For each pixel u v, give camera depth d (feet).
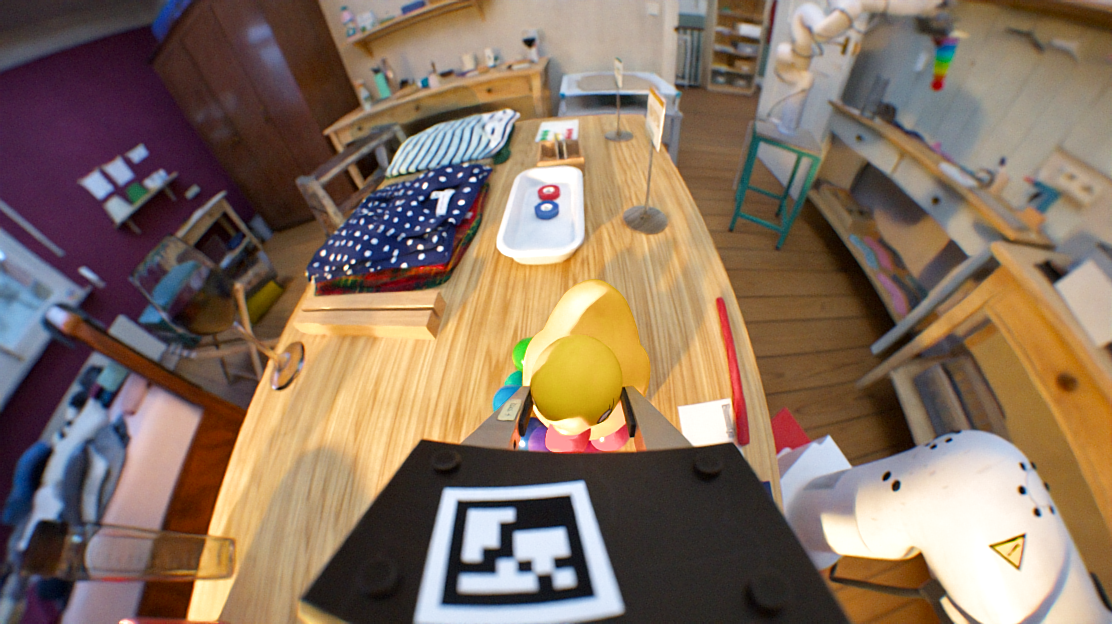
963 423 1.193
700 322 0.880
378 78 5.279
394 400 0.849
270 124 4.569
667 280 0.997
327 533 0.585
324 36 4.203
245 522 0.574
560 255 1.056
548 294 1.026
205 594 0.380
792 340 3.255
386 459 0.732
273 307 5.198
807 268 3.929
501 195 1.461
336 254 1.148
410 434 0.777
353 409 0.839
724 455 0.165
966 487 0.170
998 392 1.262
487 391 0.839
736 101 9.797
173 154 4.147
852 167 3.803
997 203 1.018
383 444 0.761
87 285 2.306
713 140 7.030
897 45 1.891
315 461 0.728
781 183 5.509
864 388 2.593
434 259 1.043
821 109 3.503
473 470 0.169
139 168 3.245
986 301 0.968
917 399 1.784
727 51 9.124
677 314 0.910
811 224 4.565
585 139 1.795
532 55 4.723
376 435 0.780
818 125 3.719
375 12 4.205
